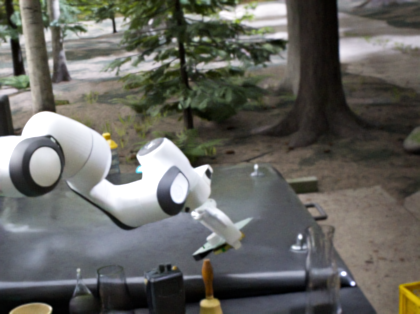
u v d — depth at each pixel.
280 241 2.107
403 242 4.981
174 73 9.094
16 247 2.193
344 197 6.072
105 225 2.292
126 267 2.002
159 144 1.666
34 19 7.628
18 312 1.846
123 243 2.170
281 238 2.128
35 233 2.263
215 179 2.790
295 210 2.366
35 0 7.599
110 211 1.682
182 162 1.688
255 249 2.063
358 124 8.105
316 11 7.706
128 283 1.929
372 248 4.952
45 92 7.813
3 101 3.287
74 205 2.511
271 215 2.331
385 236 5.129
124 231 2.232
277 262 1.968
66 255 2.110
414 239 5.006
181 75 8.426
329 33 7.757
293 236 2.137
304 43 7.906
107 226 2.283
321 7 7.682
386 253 4.839
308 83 7.963
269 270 1.924
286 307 1.821
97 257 2.082
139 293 1.925
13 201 2.603
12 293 1.947
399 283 4.378
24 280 1.965
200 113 8.913
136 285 1.927
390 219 5.439
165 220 2.302
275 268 1.932
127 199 1.670
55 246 2.181
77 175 1.480
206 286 1.761
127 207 1.671
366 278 4.509
